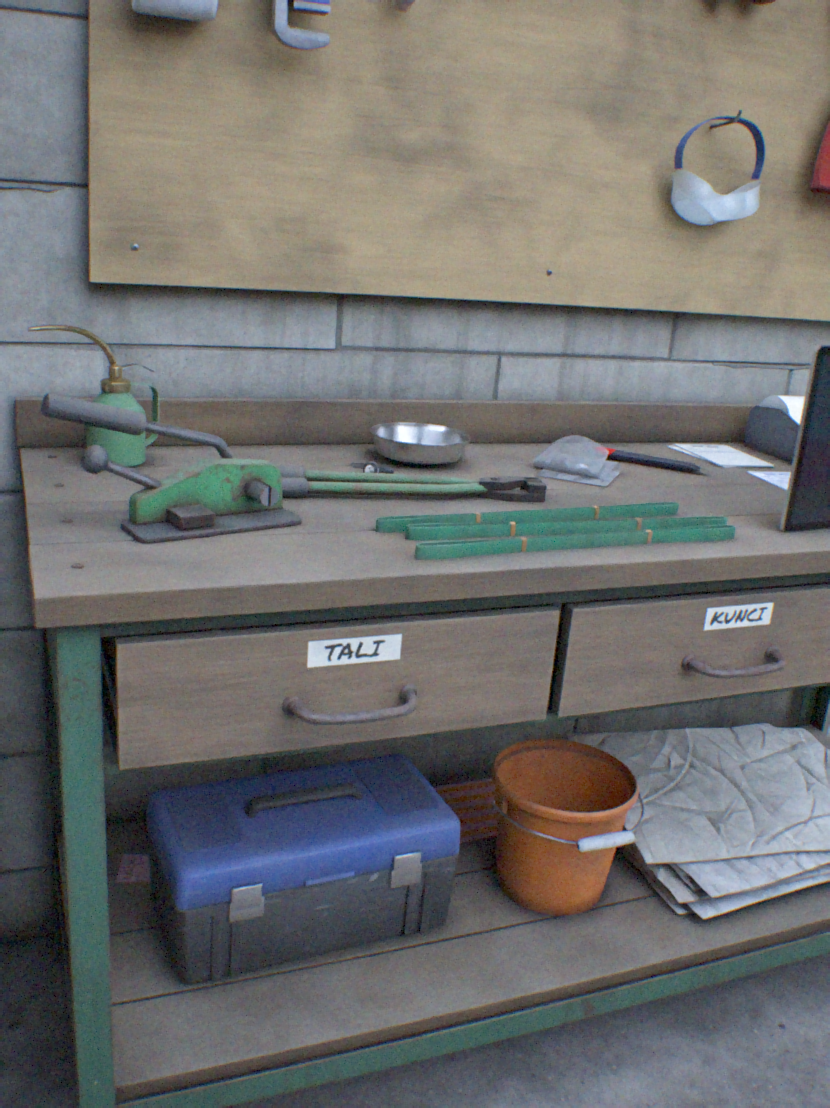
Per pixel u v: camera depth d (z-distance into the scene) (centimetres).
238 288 142.9
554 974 136.7
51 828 155.2
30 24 125.8
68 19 127.2
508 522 122.3
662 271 167.4
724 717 210.5
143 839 158.7
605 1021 160.1
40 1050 145.1
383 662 105.3
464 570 104.9
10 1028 148.5
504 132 149.9
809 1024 162.0
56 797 157.8
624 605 114.9
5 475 142.4
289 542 109.2
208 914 126.4
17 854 161.4
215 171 136.7
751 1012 164.0
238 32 132.1
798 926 150.2
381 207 146.7
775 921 150.9
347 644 103.0
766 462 168.2
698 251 168.7
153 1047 119.0
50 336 138.8
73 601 90.5
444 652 107.8
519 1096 144.5
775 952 148.7
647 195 161.9
